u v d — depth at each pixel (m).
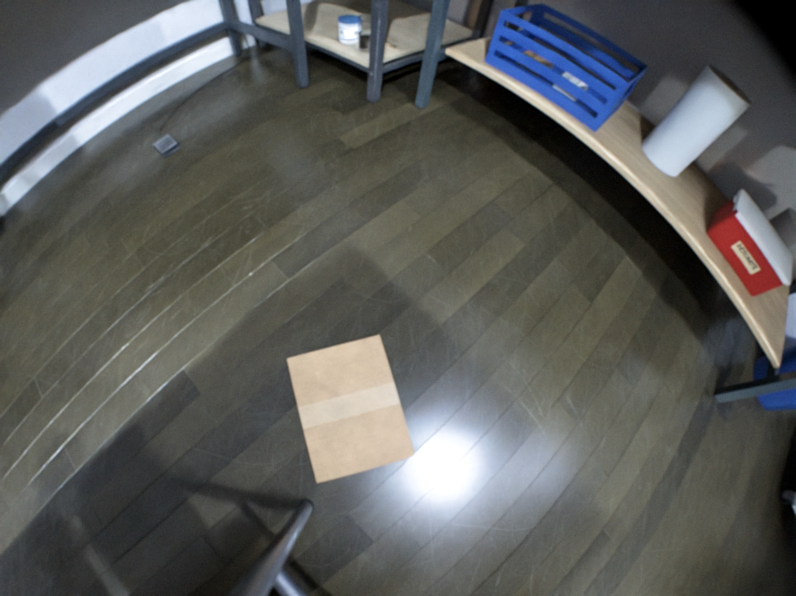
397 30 0.868
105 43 0.686
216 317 0.725
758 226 0.431
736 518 0.572
